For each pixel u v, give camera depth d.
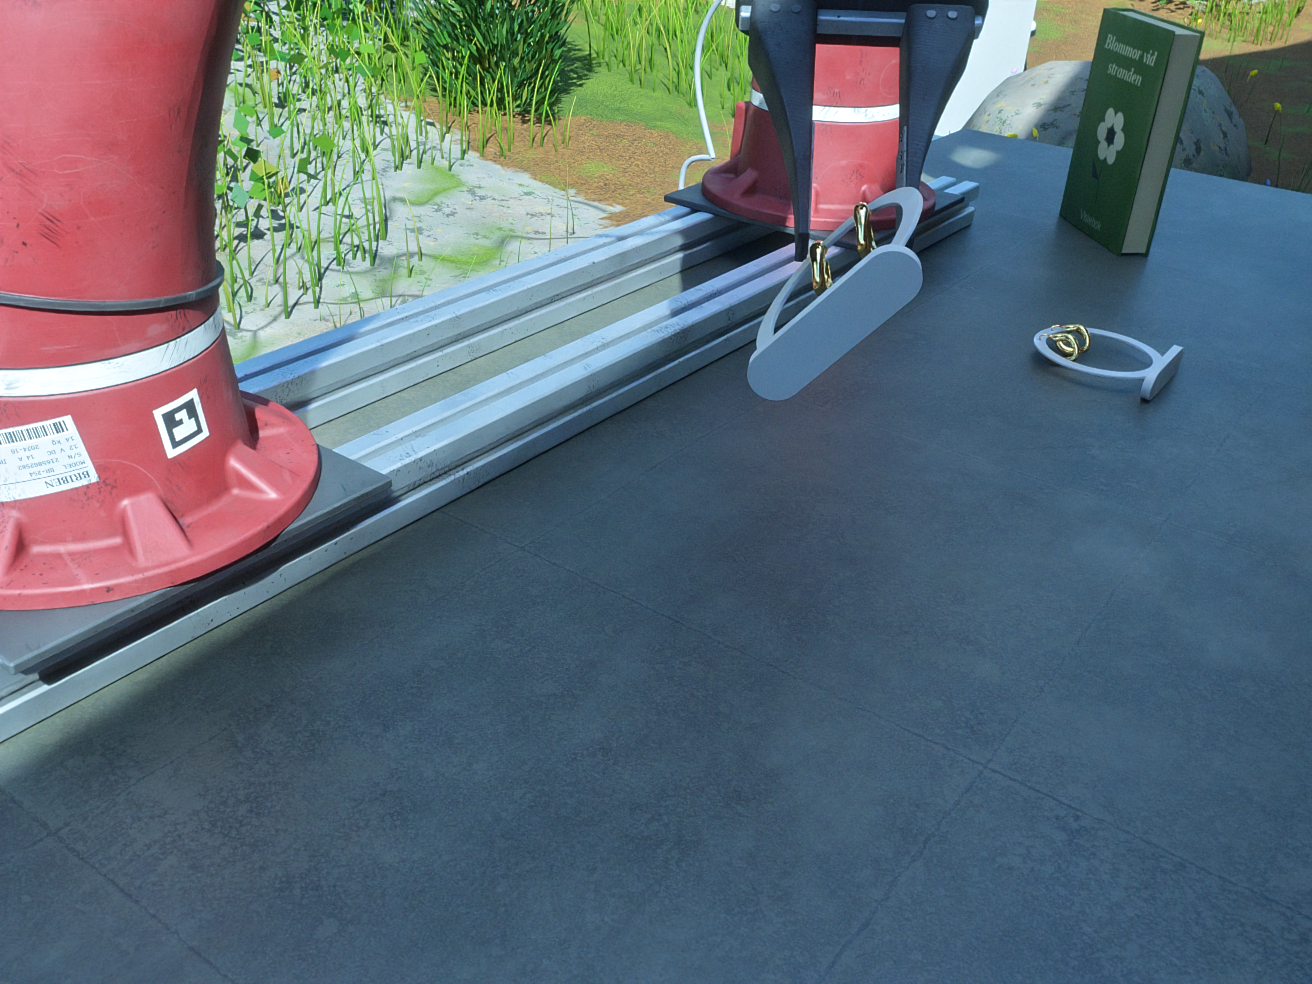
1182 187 1.362
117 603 0.512
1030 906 0.452
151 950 0.417
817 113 0.999
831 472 0.740
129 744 0.505
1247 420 0.833
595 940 0.429
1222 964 0.433
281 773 0.494
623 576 0.630
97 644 0.531
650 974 0.418
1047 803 0.499
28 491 0.514
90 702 0.526
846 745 0.525
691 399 0.820
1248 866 0.474
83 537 0.527
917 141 0.497
